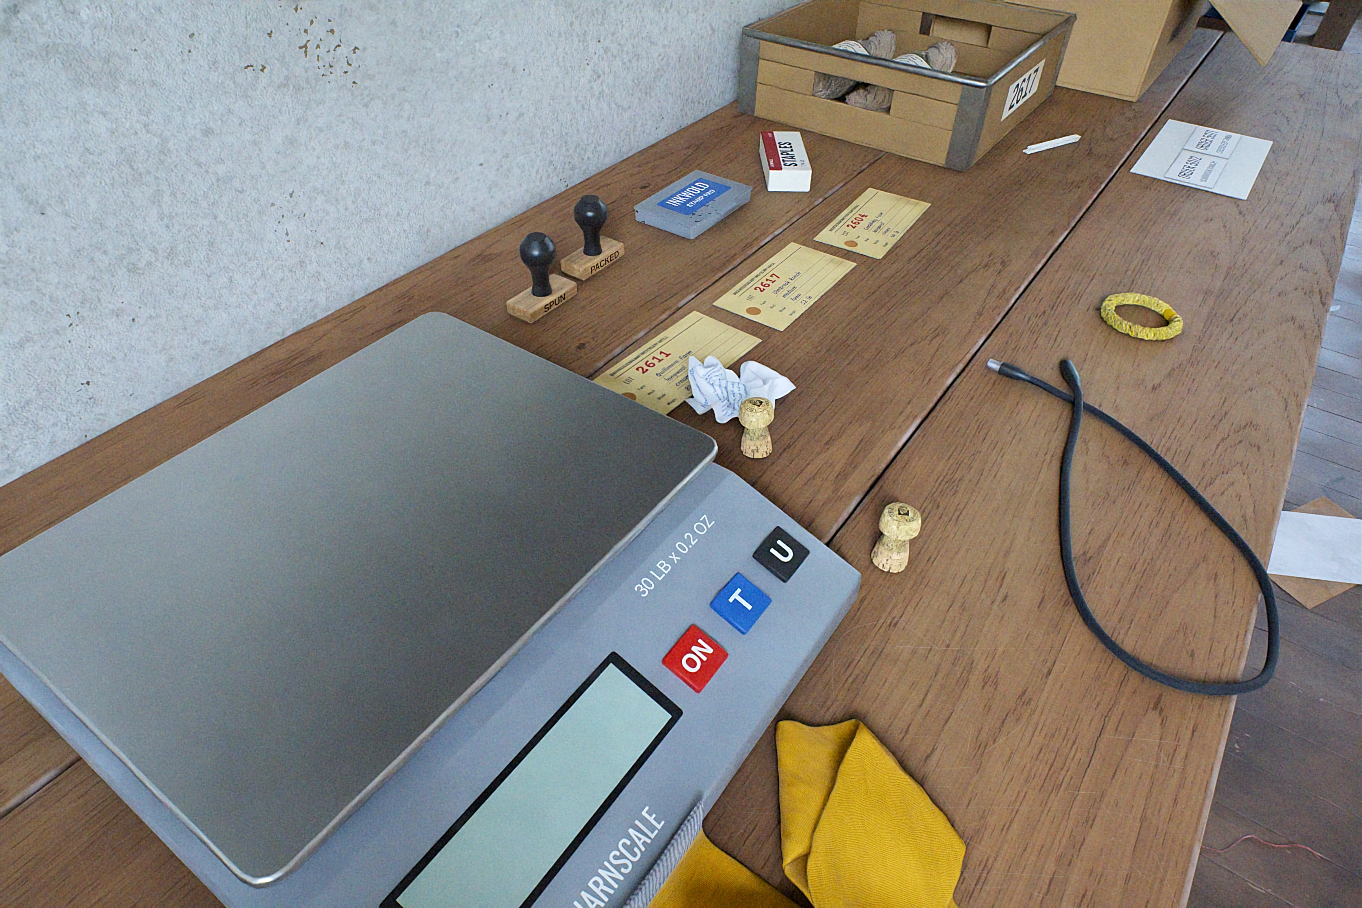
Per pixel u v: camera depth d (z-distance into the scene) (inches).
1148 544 21.40
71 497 21.93
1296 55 51.67
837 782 15.99
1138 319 29.21
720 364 25.43
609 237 32.88
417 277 30.40
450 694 14.04
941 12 46.56
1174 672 18.59
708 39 41.72
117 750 13.21
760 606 17.50
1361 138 41.89
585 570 16.07
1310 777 53.03
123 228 23.02
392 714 13.75
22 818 15.75
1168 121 42.96
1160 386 26.36
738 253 32.13
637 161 38.24
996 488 22.82
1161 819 16.13
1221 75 48.62
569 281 29.23
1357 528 69.07
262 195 25.92
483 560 16.21
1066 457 23.48
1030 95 42.04
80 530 16.59
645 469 18.19
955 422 24.87
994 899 15.00
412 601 15.46
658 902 14.59
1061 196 36.36
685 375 26.24
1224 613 19.82
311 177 27.03
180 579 15.73
